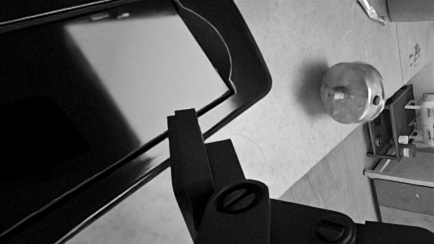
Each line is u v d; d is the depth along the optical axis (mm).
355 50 326
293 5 228
